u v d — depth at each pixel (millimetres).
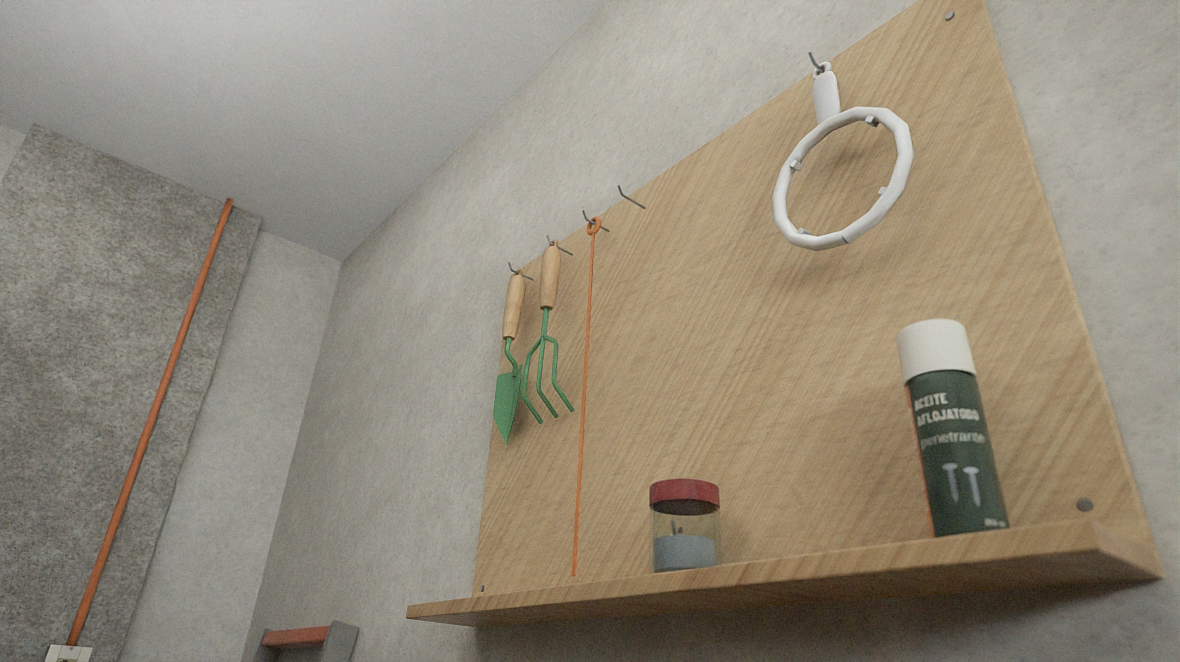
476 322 1391
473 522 1147
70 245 1792
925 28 751
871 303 687
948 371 533
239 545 1876
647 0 1291
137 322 1831
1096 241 561
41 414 1638
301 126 1793
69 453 1647
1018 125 632
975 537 450
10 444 1584
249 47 1579
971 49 697
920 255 664
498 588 1008
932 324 552
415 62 1592
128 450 1724
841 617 618
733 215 888
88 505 1637
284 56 1597
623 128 1201
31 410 1629
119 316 1809
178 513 1812
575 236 1177
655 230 1007
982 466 498
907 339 562
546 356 1120
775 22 976
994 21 703
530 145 1478
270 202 2082
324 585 1537
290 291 2203
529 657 925
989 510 483
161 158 1932
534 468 1040
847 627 611
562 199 1286
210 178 1998
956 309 618
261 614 1788
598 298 1061
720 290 860
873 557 497
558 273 1113
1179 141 539
